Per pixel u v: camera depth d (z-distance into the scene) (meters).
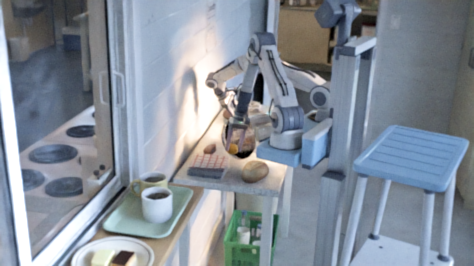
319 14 1.968
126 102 1.777
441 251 2.253
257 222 3.484
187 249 2.447
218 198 3.486
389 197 4.162
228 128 2.366
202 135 2.869
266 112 3.203
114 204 1.757
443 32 4.516
